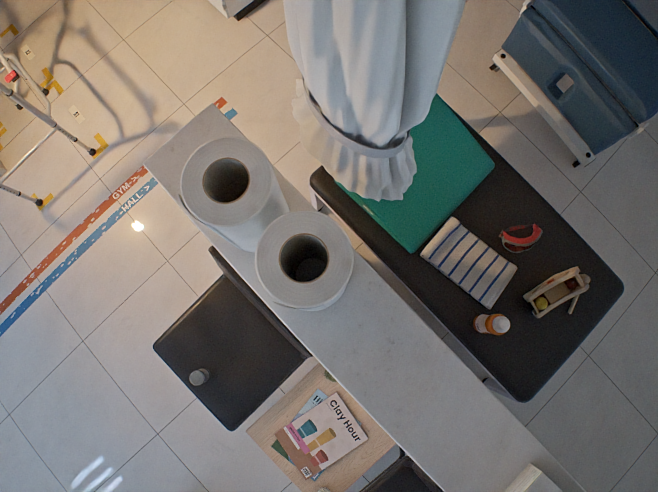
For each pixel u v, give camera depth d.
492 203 1.666
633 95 1.590
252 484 1.929
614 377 1.995
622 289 1.609
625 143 2.197
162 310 2.065
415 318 0.744
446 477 0.699
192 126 0.804
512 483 0.691
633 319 2.041
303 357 1.537
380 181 0.609
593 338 2.028
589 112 1.741
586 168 2.173
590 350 2.019
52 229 2.135
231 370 1.545
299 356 1.551
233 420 1.515
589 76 1.666
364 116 0.455
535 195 1.672
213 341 1.559
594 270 1.620
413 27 0.330
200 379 1.445
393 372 0.729
